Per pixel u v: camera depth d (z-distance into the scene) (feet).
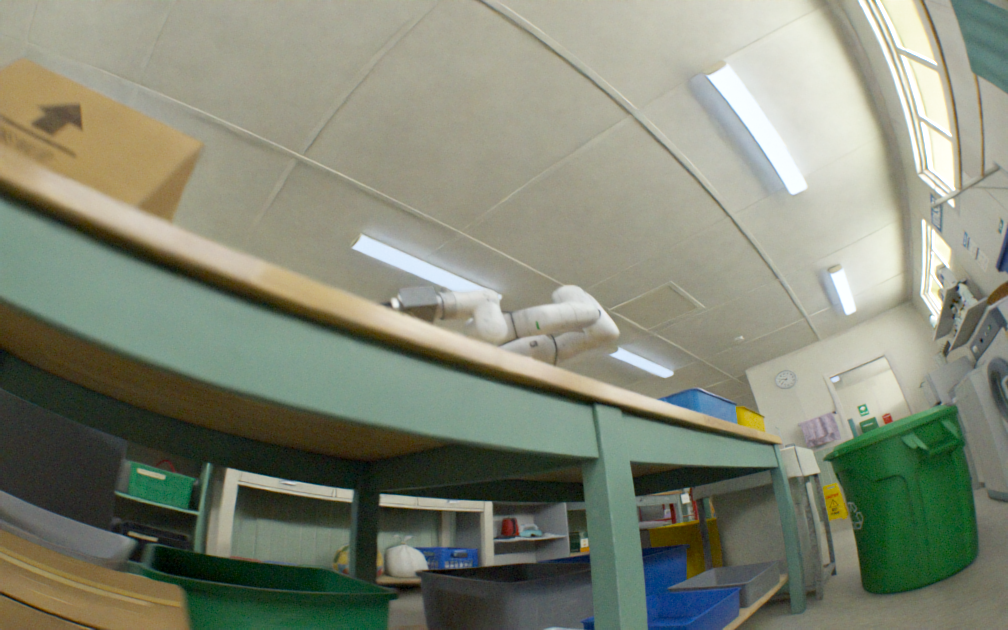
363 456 3.398
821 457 12.178
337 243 8.829
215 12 3.706
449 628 2.430
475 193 7.754
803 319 12.635
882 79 4.337
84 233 0.791
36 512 1.187
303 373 1.139
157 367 0.853
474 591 2.497
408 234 8.704
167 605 0.710
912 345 11.181
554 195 7.850
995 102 1.946
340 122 6.082
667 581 3.432
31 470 1.632
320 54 4.854
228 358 0.993
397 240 8.856
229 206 7.505
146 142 1.165
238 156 6.406
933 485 2.340
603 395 2.053
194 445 2.621
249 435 2.901
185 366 0.888
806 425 13.046
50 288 0.661
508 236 8.880
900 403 17.654
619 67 5.335
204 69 4.614
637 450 2.104
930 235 7.329
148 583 0.864
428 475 2.866
